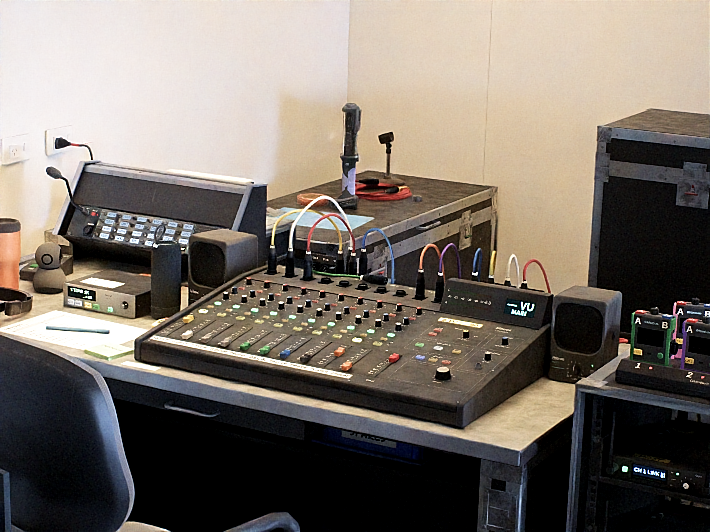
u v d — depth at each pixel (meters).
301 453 4.282
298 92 5.896
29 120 4.630
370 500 4.205
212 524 4.239
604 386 3.072
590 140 5.769
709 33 5.488
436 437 3.156
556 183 5.864
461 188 5.871
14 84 4.553
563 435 3.309
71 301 3.935
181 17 5.201
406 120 6.109
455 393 3.229
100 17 4.843
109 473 2.723
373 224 5.246
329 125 6.127
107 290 3.885
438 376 3.291
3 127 4.538
